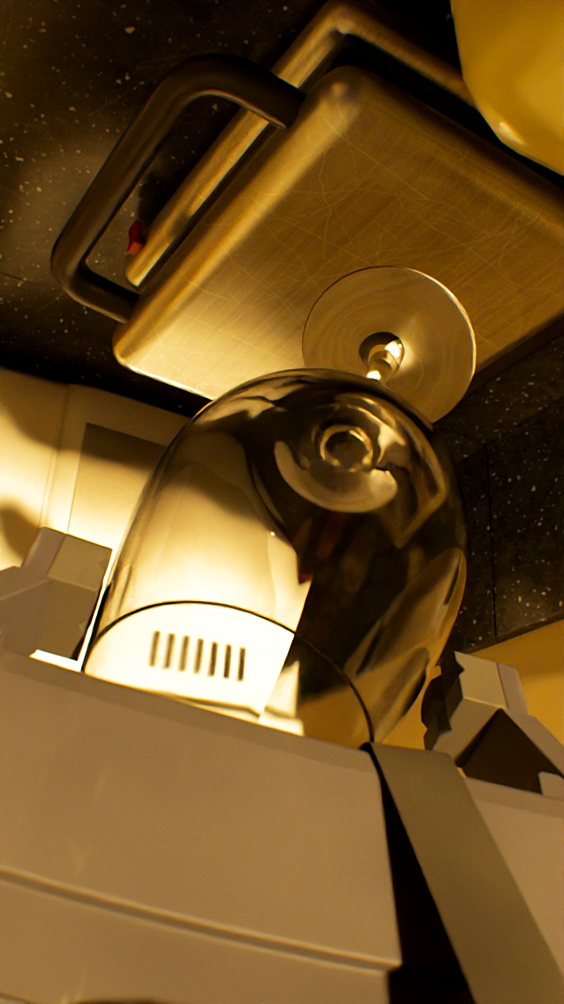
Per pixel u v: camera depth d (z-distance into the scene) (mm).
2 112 535
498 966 97
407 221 458
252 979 97
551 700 733
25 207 615
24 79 512
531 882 120
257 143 494
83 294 556
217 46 489
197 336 559
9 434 749
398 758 133
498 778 168
